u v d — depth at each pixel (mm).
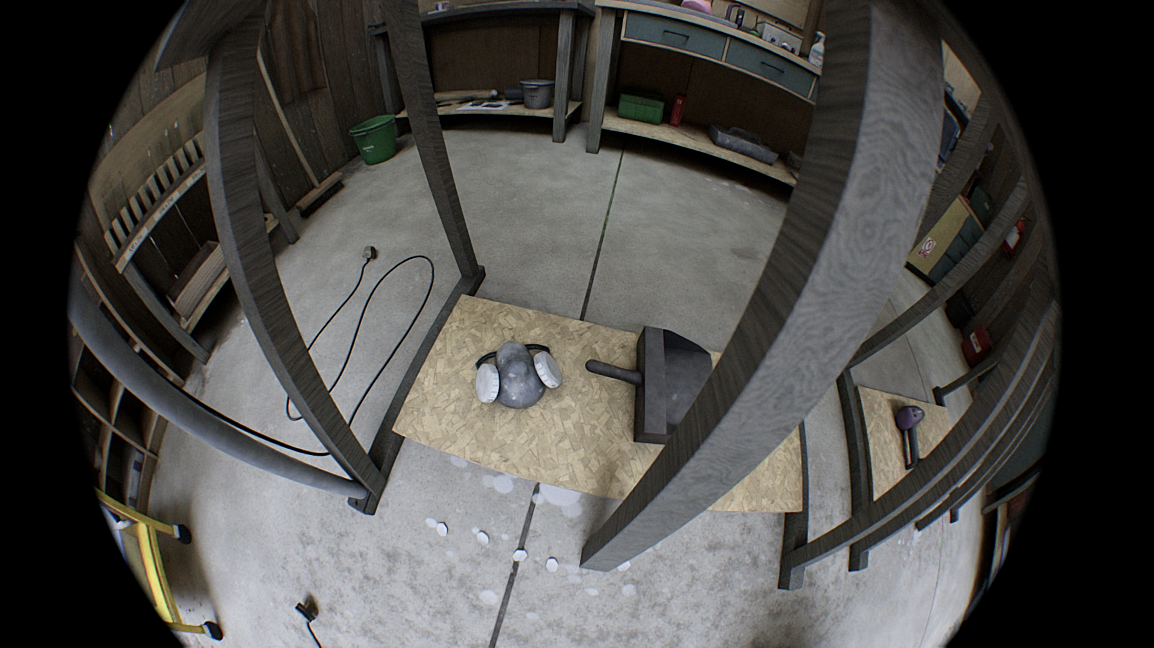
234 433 192
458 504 534
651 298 910
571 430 592
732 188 1507
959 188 158
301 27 592
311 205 1116
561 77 1313
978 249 197
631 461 558
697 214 1253
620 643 367
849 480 552
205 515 306
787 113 1440
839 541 315
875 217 78
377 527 472
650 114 1517
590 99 1830
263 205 1000
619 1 829
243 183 156
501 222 1097
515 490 565
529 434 581
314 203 1172
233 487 407
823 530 478
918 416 514
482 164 1418
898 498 227
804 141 1541
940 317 1120
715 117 1685
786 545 461
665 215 1214
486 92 1736
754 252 1126
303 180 1223
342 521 461
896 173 63
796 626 323
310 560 378
